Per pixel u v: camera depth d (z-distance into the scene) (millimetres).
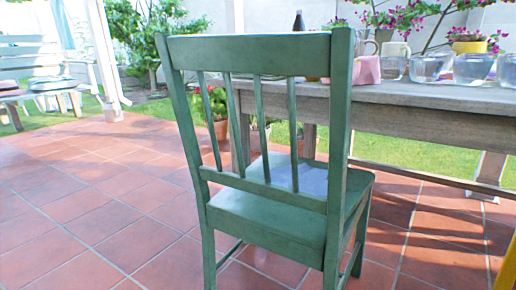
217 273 1129
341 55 415
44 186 1835
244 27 4346
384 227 1366
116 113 3184
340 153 494
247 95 998
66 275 1138
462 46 1035
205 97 612
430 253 1200
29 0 9232
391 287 1047
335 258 616
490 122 637
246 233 752
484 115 639
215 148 675
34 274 1146
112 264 1189
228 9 2082
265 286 1064
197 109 2392
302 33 437
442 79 854
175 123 3092
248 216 732
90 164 2137
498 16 2725
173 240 1316
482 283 1052
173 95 647
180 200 1637
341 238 617
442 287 1040
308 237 651
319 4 3614
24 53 2668
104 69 3329
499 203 1514
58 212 1554
